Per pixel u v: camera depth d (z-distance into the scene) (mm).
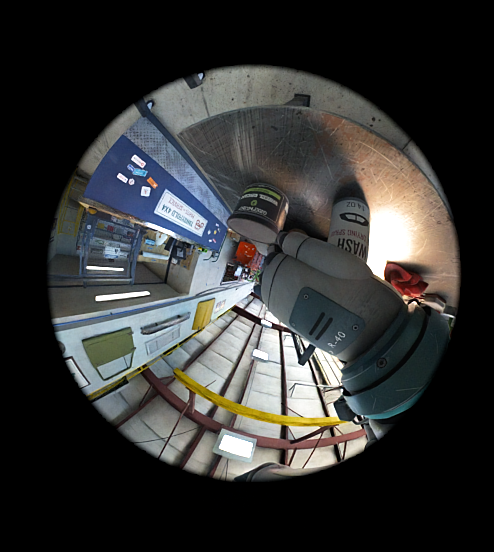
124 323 884
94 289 664
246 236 241
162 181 583
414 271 90
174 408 957
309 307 52
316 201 142
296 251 63
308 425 490
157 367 1764
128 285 1540
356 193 82
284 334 7207
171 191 732
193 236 1337
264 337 6386
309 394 2246
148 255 1819
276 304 76
